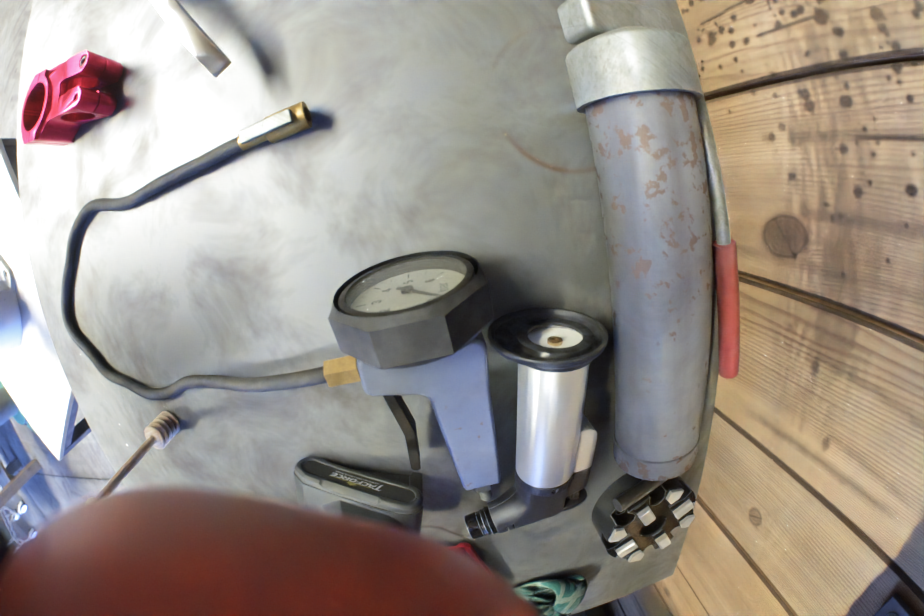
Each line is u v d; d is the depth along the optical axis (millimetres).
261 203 186
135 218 174
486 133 191
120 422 209
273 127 159
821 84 117
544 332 207
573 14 135
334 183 189
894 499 92
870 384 126
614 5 130
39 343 302
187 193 176
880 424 115
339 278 203
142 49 140
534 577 300
